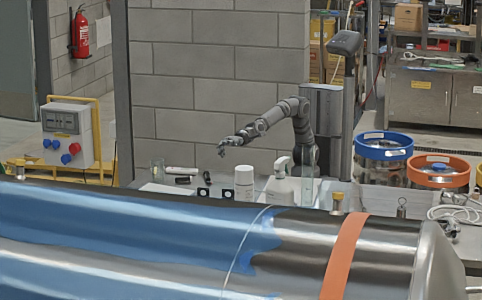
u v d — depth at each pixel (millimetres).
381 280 1592
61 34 7118
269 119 3094
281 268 1653
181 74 4456
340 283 1596
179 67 4445
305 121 3315
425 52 7090
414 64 6611
